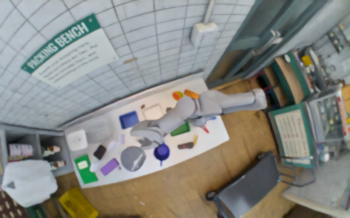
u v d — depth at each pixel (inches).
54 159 28.49
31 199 7.80
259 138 63.97
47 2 3.82
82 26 8.19
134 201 52.73
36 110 14.52
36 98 12.23
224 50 25.16
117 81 21.36
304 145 37.57
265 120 66.93
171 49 18.81
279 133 56.68
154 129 16.05
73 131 28.89
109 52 13.55
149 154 28.87
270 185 45.94
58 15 5.63
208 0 10.89
